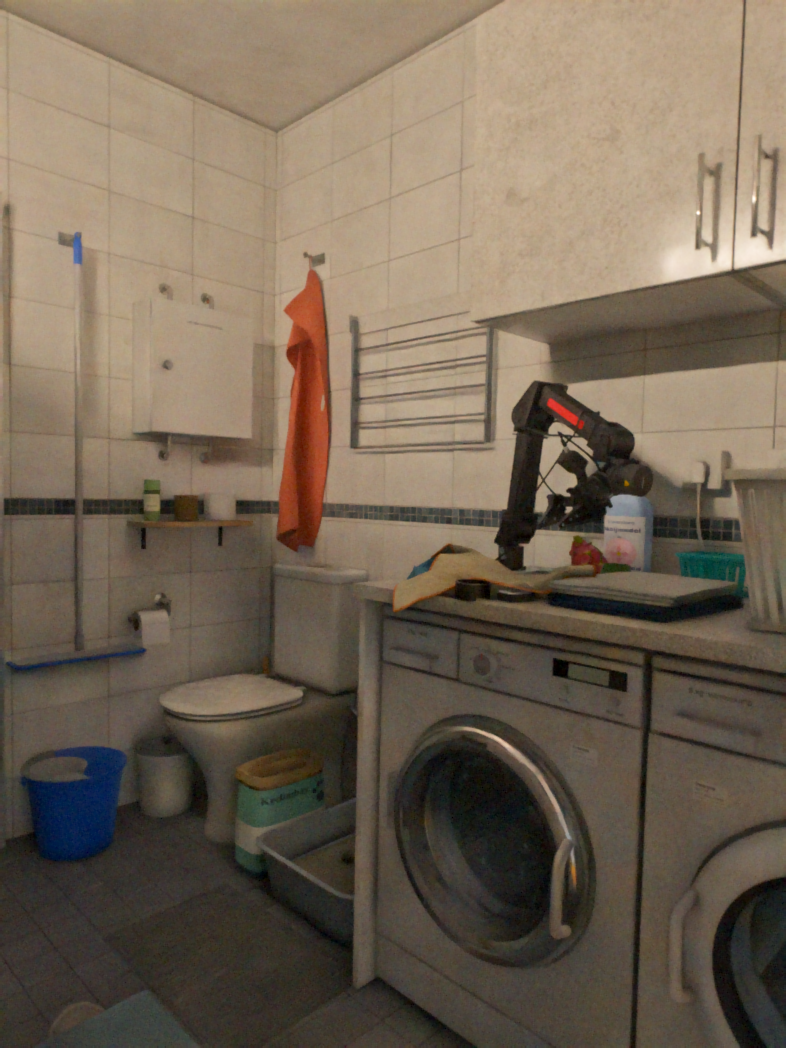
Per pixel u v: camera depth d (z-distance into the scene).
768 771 1.011
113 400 2.377
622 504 1.638
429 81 2.211
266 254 2.766
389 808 1.516
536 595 1.335
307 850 2.056
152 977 1.600
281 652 2.526
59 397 2.256
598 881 1.204
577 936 1.244
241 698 2.170
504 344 2.033
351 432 2.434
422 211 2.243
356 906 1.575
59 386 2.255
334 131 2.531
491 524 2.080
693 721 1.058
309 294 2.522
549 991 1.278
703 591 1.194
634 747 1.153
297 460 2.608
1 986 1.572
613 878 1.184
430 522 2.247
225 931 1.772
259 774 2.123
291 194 2.713
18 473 2.184
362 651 1.543
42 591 2.251
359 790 1.560
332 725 2.367
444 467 2.202
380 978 1.619
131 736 2.483
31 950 1.693
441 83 2.177
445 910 1.397
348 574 2.349
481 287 1.670
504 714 1.335
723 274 1.305
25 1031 1.441
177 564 2.571
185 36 2.193
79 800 2.069
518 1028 1.330
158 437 2.495
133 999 1.523
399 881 1.542
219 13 2.083
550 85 1.528
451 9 2.044
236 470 2.722
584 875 1.195
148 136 2.414
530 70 1.563
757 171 1.201
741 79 1.263
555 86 1.520
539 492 1.960
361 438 2.466
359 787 1.559
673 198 1.346
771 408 1.541
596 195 1.458
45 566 2.253
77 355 2.212
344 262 2.508
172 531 2.551
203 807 2.468
